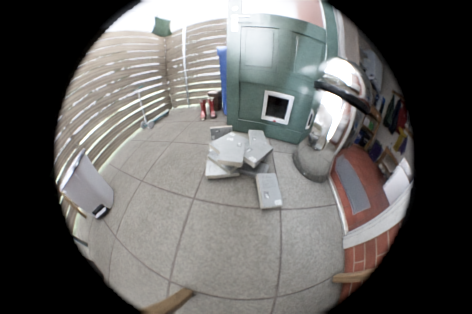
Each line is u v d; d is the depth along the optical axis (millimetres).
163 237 305
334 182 525
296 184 544
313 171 516
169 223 364
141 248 222
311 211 407
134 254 178
